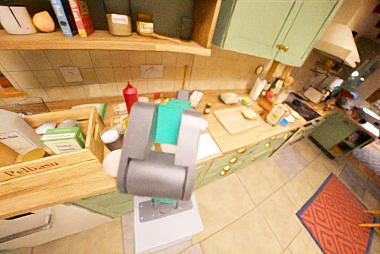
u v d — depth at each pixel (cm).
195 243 98.7
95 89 68.6
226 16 48.1
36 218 41.6
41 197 34.9
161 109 17.0
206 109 87.6
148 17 47.4
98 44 37.0
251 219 122.3
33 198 33.9
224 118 90.1
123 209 84.5
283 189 156.5
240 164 126.9
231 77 110.9
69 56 51.7
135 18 52.8
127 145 13.2
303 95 196.5
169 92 94.4
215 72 99.8
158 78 83.1
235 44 55.7
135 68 71.5
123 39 42.6
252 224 118.7
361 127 173.4
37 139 43.0
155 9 53.6
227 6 46.3
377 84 397.2
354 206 154.1
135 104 14.4
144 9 51.8
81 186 41.2
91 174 45.3
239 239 106.7
